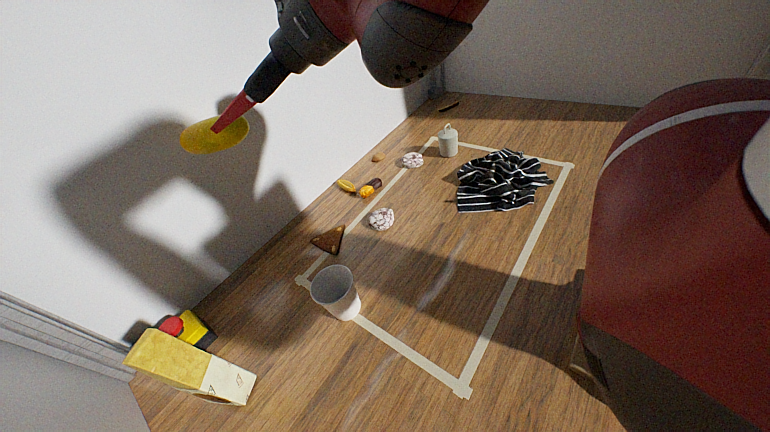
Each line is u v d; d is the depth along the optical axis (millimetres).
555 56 879
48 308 457
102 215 476
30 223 416
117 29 428
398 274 599
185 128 533
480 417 403
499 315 497
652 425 116
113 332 537
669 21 694
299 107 710
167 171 530
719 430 88
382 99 945
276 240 748
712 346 83
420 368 463
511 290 525
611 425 371
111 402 465
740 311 74
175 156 533
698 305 86
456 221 670
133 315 555
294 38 346
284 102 674
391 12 216
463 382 437
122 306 536
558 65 890
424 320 518
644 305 111
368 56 265
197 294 643
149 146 499
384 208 722
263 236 736
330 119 798
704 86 198
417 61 250
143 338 364
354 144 903
